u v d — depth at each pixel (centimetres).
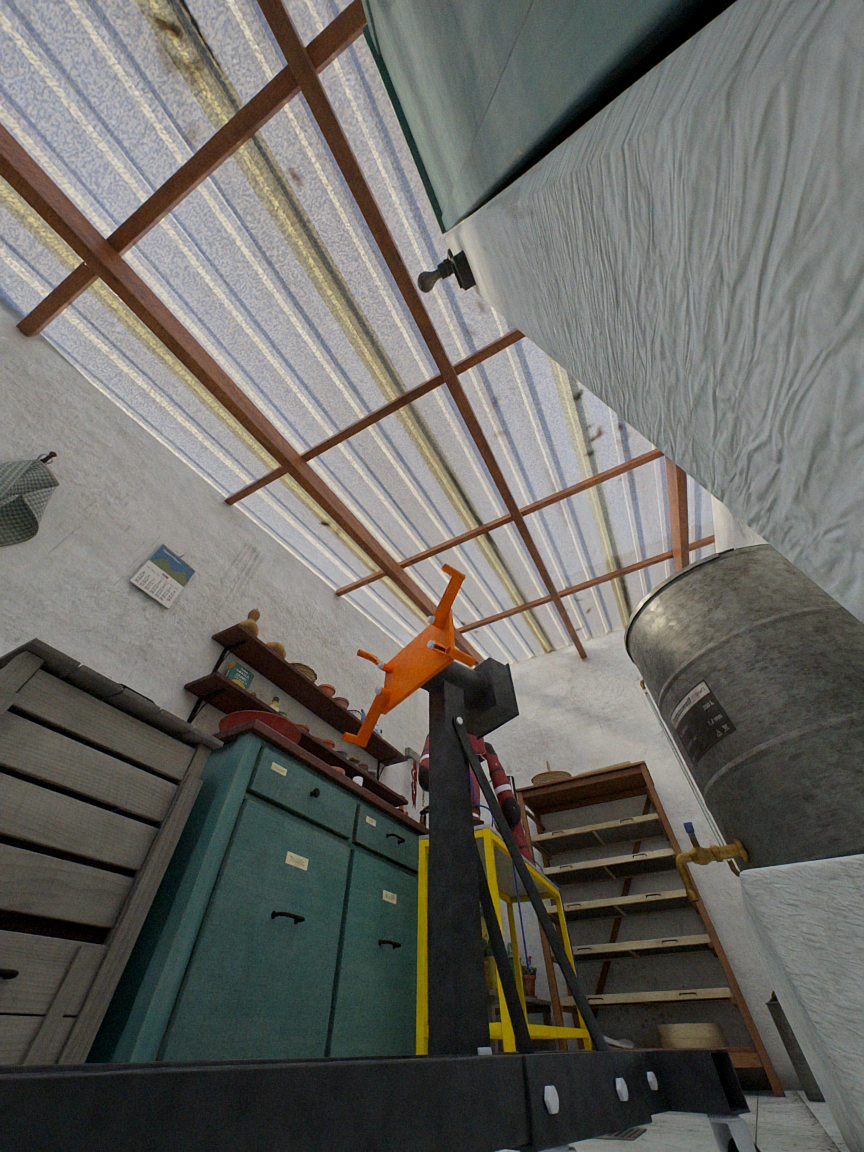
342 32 124.4
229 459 236.9
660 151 11.0
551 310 30.5
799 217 7.9
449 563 317.2
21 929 76.5
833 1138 97.8
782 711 85.6
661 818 256.6
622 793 310.7
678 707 109.2
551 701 396.6
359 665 317.4
